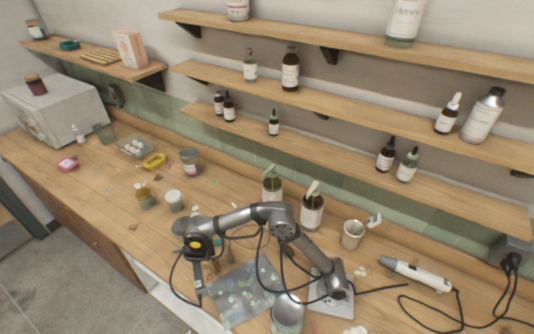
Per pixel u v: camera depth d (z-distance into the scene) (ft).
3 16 4.989
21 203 6.300
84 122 5.374
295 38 2.422
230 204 4.095
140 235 3.655
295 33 2.418
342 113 2.596
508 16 1.884
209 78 3.288
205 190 4.322
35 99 4.913
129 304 5.760
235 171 4.651
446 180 2.797
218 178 4.541
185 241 2.204
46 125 4.814
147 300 5.828
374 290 3.060
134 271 5.084
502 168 2.448
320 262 2.503
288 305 2.495
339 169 2.988
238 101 3.780
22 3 5.170
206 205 4.078
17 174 6.072
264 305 2.945
